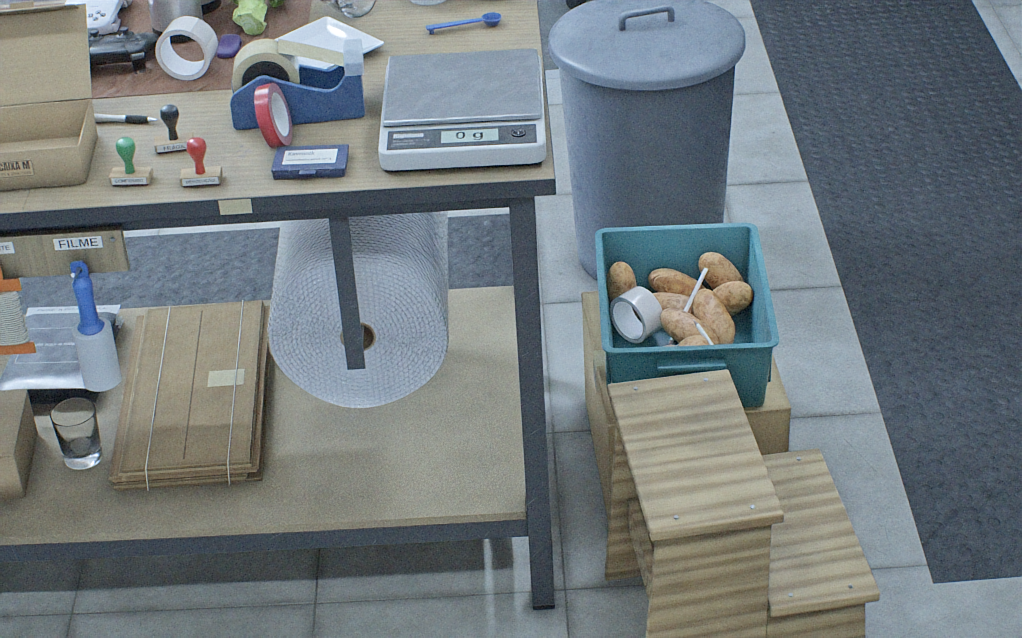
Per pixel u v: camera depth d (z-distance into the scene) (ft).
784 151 14.812
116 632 10.644
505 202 9.104
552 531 11.200
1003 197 14.057
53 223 8.959
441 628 10.557
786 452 10.582
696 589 9.444
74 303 13.510
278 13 10.592
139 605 10.827
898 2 16.959
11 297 9.186
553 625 10.531
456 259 13.722
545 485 10.102
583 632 10.470
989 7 16.824
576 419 12.094
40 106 9.382
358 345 9.603
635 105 12.275
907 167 14.494
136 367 11.321
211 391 11.041
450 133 9.040
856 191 14.228
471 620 10.599
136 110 9.716
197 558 11.151
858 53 16.142
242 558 11.134
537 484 10.096
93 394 11.222
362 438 10.851
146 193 8.993
